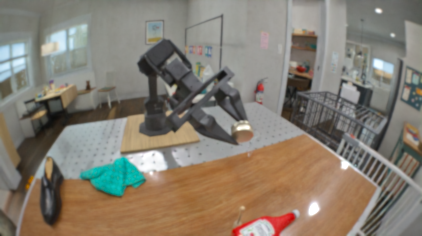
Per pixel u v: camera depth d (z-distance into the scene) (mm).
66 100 2188
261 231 311
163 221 368
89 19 2554
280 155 674
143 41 3484
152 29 3441
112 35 3060
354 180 468
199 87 242
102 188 395
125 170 494
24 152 1210
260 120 999
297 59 3698
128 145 665
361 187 421
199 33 2950
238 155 677
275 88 2048
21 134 1416
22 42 1195
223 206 437
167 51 260
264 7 1520
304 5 2977
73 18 2281
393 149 1353
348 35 4947
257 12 1518
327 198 421
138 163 586
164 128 815
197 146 728
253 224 331
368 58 4127
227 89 275
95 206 350
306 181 515
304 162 620
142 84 3916
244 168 601
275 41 1761
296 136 823
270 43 1745
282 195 467
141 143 691
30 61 1699
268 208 423
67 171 442
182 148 708
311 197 441
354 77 4889
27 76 1725
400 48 2595
